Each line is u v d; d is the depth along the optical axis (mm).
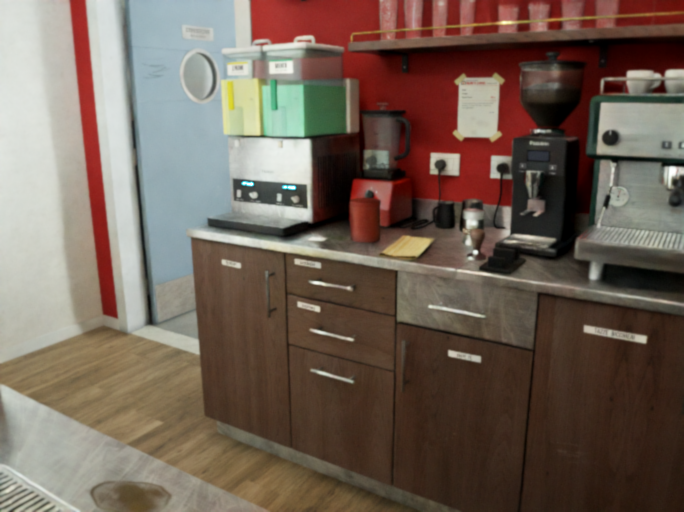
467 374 1699
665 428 1431
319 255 1871
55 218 3317
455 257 1752
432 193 2289
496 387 1658
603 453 1530
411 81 2234
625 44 1820
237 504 680
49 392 2818
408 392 1823
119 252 3420
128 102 3347
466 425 1737
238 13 2586
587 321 1481
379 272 1785
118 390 2841
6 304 3134
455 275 1632
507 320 1597
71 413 2626
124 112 3333
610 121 1437
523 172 1796
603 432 1519
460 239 1978
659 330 1392
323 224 2234
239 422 2281
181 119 3617
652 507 1489
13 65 2998
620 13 1808
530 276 1557
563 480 1608
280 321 2048
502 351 1624
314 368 2010
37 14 3066
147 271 3932
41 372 3030
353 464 2011
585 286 1469
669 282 1494
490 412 1685
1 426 842
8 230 3094
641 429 1464
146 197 3476
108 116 3234
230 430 2428
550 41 1751
